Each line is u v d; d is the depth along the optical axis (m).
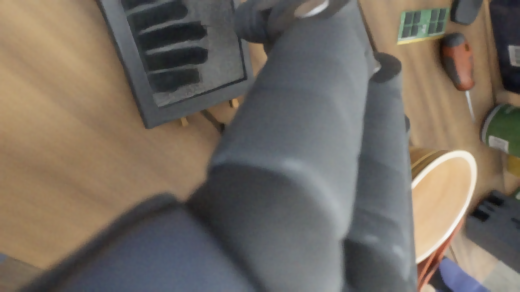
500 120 0.391
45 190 0.178
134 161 0.198
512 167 0.497
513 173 0.504
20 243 0.182
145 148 0.198
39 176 0.174
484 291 0.338
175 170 0.214
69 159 0.178
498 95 0.404
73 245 0.198
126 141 0.191
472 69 0.304
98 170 0.189
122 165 0.195
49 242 0.190
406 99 0.312
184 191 0.223
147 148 0.199
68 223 0.191
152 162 0.204
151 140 0.198
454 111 0.365
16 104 0.157
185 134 0.208
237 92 0.191
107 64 0.171
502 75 0.386
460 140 0.397
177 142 0.207
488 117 0.404
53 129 0.169
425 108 0.334
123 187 0.200
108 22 0.146
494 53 0.363
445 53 0.299
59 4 0.151
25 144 0.165
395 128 0.051
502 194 0.496
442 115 0.355
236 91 0.191
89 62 0.166
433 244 0.230
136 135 0.192
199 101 0.181
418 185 0.249
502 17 0.321
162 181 0.212
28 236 0.182
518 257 0.442
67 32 0.157
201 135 0.214
